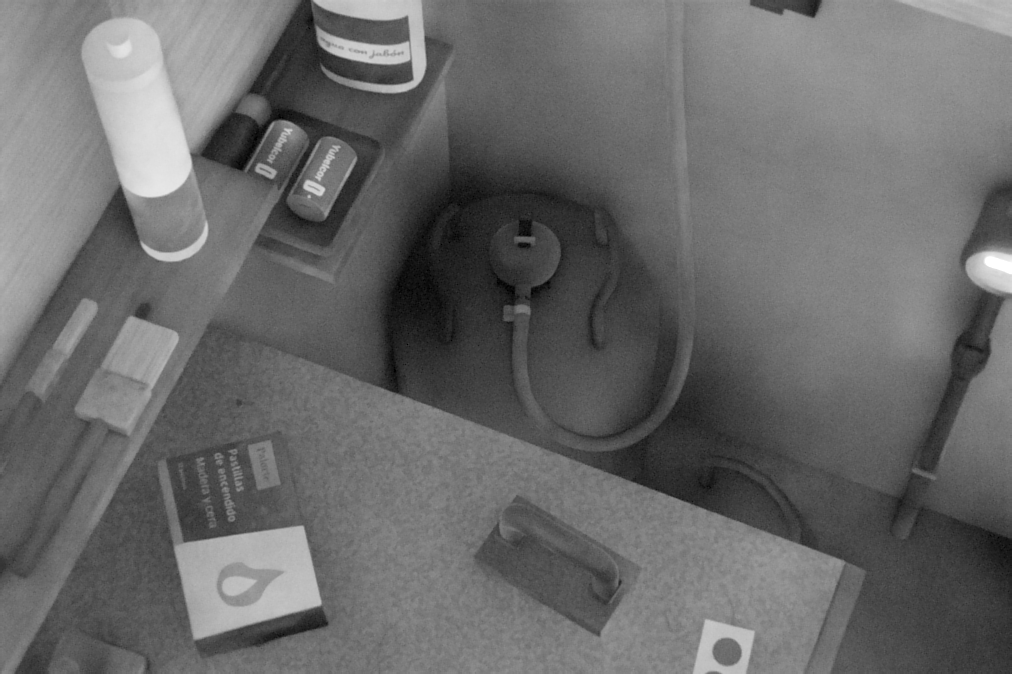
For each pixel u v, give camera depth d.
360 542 1.683
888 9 1.867
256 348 1.771
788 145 2.104
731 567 1.668
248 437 1.730
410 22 1.627
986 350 2.181
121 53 1.260
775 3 1.612
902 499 2.653
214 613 1.610
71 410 1.388
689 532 1.684
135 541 1.686
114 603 1.661
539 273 2.159
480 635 1.643
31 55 1.278
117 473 1.369
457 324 2.224
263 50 1.707
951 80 1.914
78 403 1.377
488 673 1.628
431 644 1.640
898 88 1.956
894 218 2.137
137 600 1.662
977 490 2.554
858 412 2.510
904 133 2.010
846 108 2.014
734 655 1.629
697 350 2.542
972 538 2.626
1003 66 1.869
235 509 1.652
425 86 1.705
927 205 2.094
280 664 1.634
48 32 1.289
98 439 1.366
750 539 1.680
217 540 1.639
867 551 2.619
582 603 1.640
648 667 1.629
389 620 1.650
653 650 1.635
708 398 2.636
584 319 2.222
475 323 2.221
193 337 1.418
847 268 2.252
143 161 1.332
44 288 1.415
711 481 2.357
